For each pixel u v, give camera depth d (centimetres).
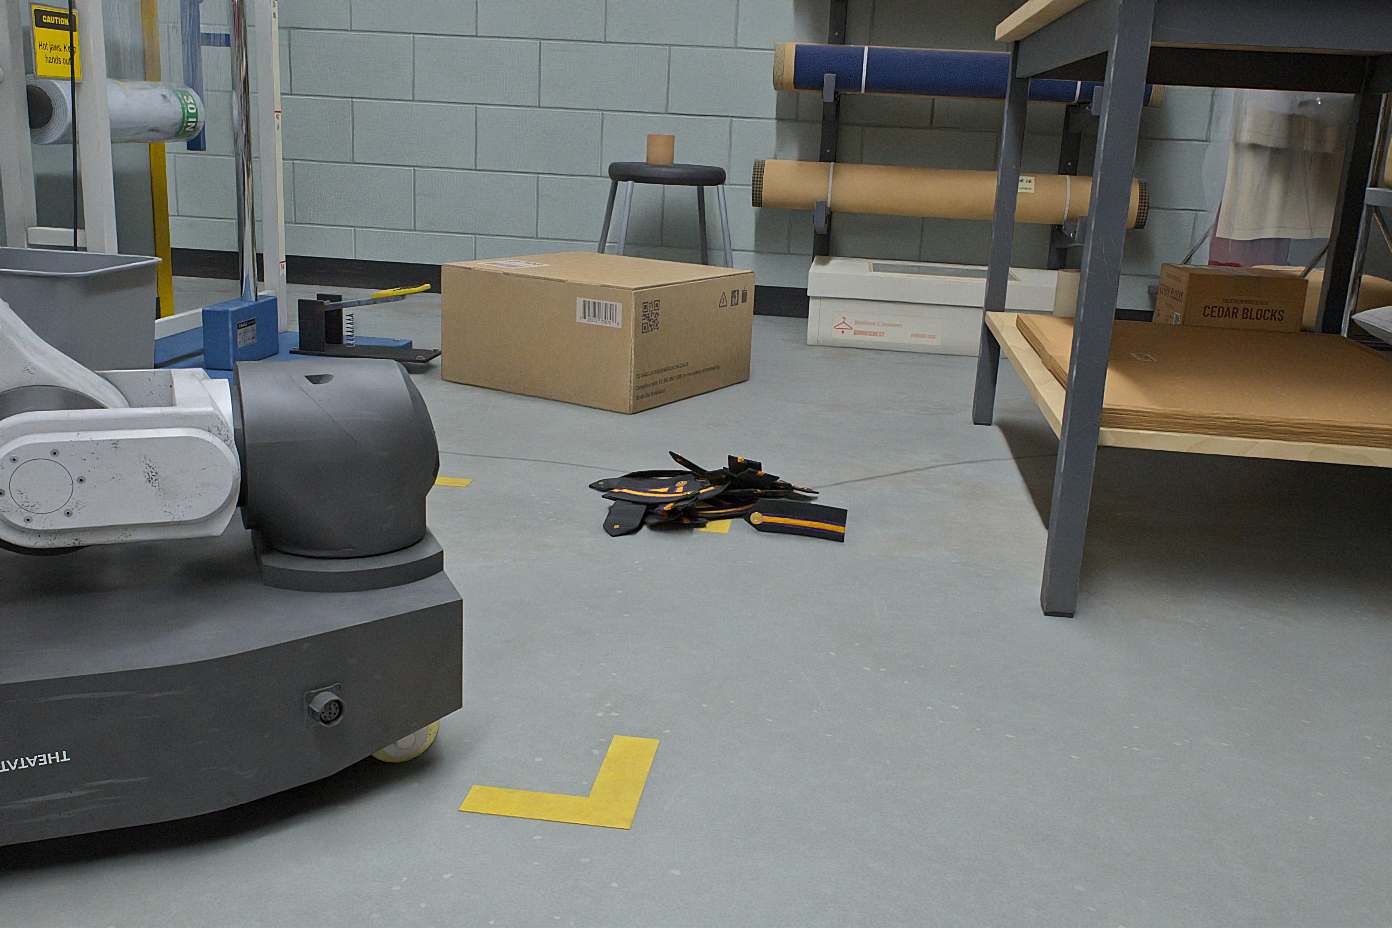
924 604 167.4
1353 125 250.8
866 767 123.7
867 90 359.8
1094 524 206.2
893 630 158.1
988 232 400.2
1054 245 394.7
